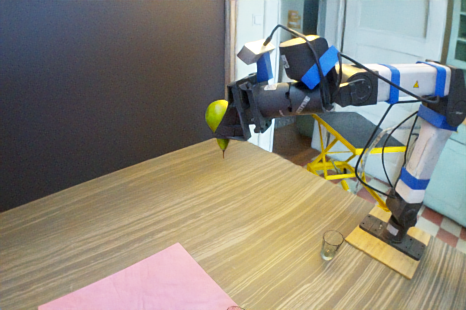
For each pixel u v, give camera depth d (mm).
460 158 1519
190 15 855
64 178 781
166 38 837
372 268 532
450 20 1548
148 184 842
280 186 842
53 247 565
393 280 492
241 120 421
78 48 661
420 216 1813
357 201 764
